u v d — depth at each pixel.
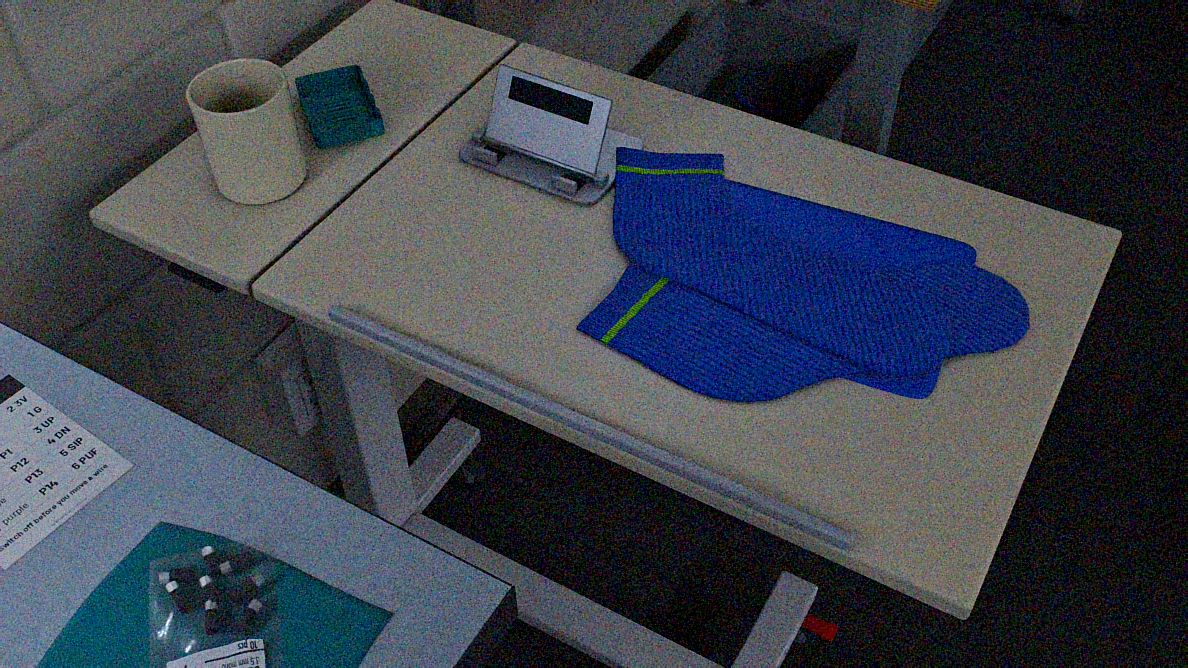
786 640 1.424
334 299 0.897
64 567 0.616
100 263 1.076
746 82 2.018
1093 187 2.161
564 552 1.626
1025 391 0.823
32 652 0.582
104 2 0.975
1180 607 1.554
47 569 0.615
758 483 0.771
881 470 0.777
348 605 0.597
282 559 0.618
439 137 1.038
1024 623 1.540
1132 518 1.653
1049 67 2.434
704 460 0.784
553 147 0.992
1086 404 1.799
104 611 0.597
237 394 1.331
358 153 1.023
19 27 0.913
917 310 0.865
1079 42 2.497
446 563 0.615
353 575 0.610
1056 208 2.121
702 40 2.006
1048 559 1.608
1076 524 1.647
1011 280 0.901
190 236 0.950
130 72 1.029
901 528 0.745
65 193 1.011
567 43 1.730
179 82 1.081
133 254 1.108
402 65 1.118
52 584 0.609
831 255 0.922
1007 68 2.433
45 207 0.998
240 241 0.945
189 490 0.650
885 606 1.561
